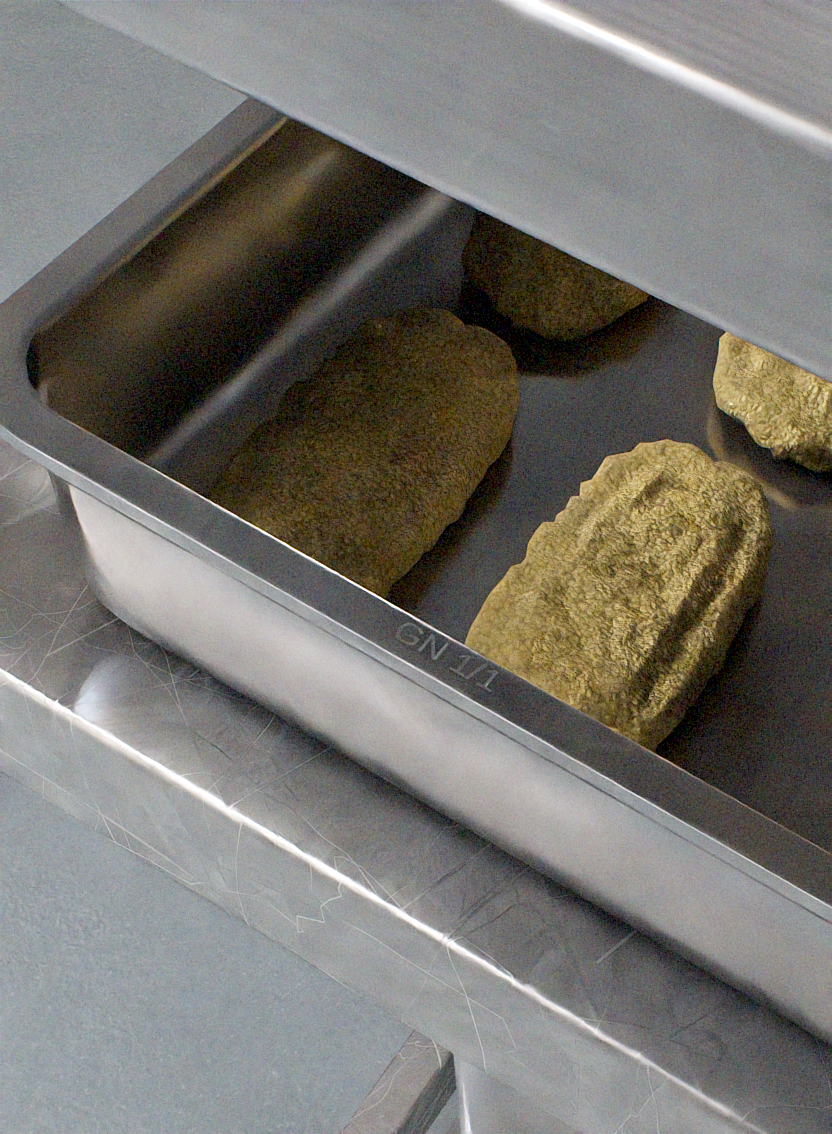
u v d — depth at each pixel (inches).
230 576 25.72
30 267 79.18
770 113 18.29
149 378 28.85
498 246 32.52
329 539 28.34
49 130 84.27
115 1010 60.23
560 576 28.33
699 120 18.56
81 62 87.19
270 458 29.14
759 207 18.61
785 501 30.61
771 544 29.34
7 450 29.98
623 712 27.18
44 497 29.49
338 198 31.50
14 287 78.41
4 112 84.69
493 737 24.95
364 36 19.80
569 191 19.42
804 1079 24.98
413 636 24.42
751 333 19.12
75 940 61.51
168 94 86.45
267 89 20.53
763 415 30.89
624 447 30.97
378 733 26.01
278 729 27.40
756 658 28.70
